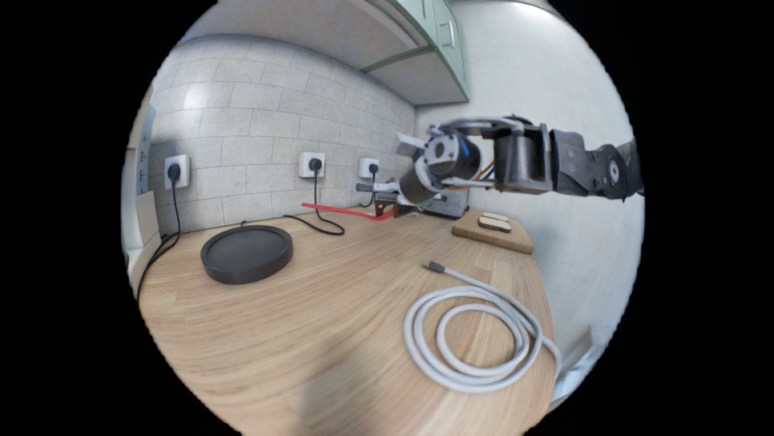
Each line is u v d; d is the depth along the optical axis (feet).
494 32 1.213
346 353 0.323
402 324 0.453
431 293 0.586
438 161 0.575
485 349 0.305
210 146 0.700
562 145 0.246
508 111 1.668
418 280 0.711
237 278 0.443
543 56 0.805
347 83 1.535
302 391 0.174
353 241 1.082
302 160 1.340
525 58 1.092
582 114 0.713
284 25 0.572
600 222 0.750
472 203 2.323
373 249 0.997
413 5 0.585
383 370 0.280
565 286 1.185
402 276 0.739
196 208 0.689
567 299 1.100
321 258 0.818
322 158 1.464
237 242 0.678
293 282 0.584
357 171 2.005
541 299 0.442
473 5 1.079
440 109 2.411
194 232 0.669
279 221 1.263
